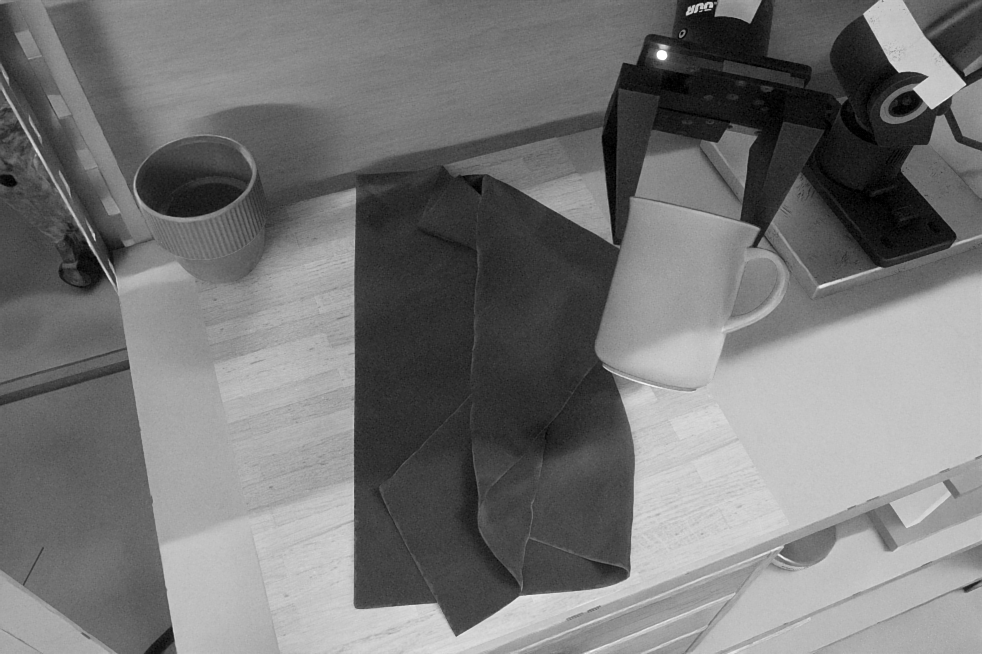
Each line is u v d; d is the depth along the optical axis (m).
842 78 0.629
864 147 0.656
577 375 0.603
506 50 0.722
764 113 0.521
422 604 0.524
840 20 0.845
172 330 0.638
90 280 1.712
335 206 0.712
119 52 0.596
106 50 0.591
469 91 0.744
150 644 1.339
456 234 0.684
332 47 0.657
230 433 0.588
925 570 1.332
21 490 1.482
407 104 0.730
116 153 0.662
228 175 0.644
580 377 0.602
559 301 0.638
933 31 0.569
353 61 0.675
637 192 0.730
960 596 1.410
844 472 0.582
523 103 0.779
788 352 0.638
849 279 0.659
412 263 0.677
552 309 0.635
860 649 1.357
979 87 0.822
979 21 0.562
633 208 0.496
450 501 0.559
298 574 0.533
